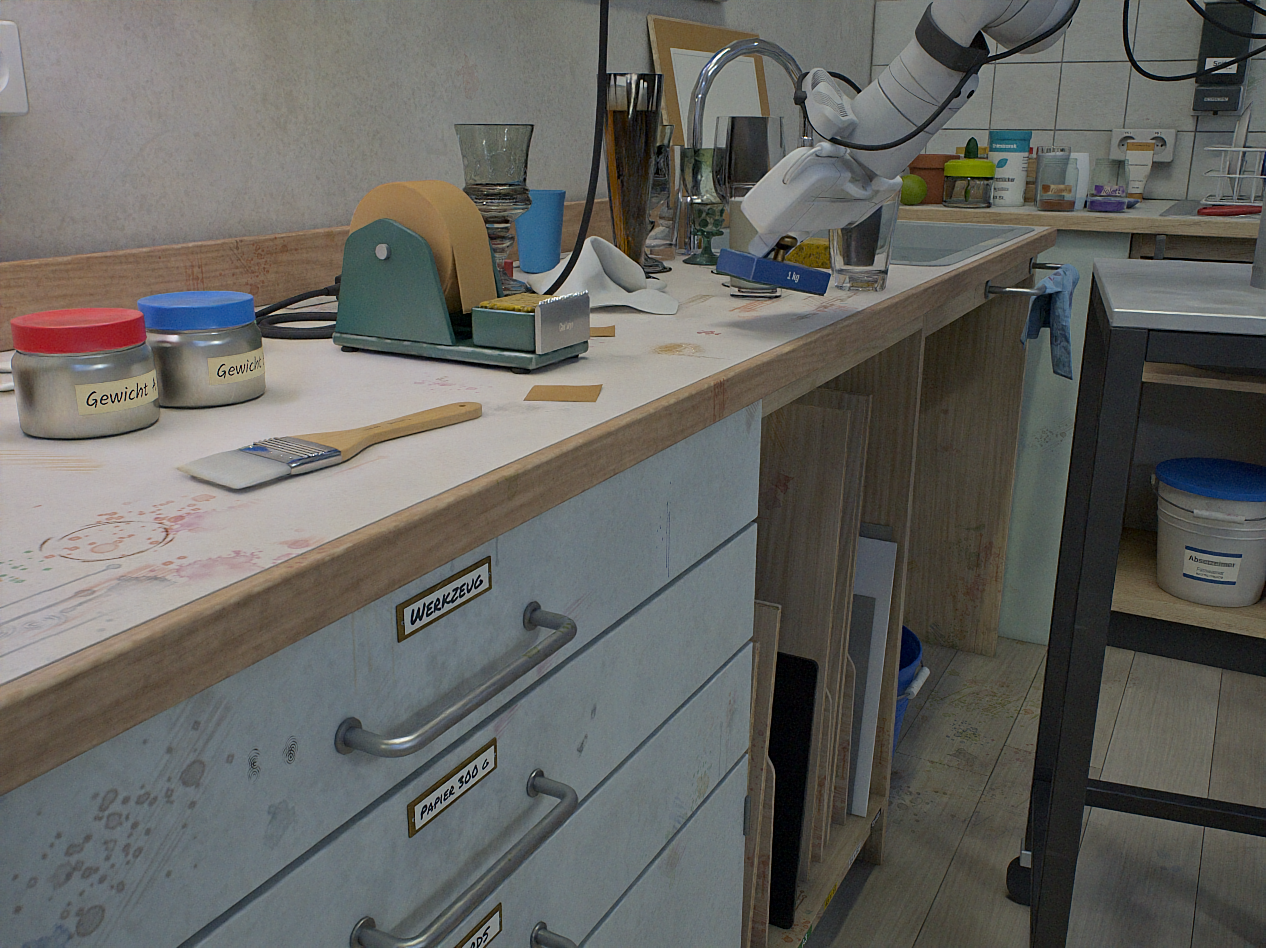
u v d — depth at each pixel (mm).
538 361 870
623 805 843
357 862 575
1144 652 2426
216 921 501
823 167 976
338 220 1304
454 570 613
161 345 749
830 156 985
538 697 711
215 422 729
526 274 1440
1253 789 1931
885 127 979
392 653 576
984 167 2300
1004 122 2751
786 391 1080
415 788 610
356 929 579
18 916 408
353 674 552
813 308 1193
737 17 2151
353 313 937
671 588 865
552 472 669
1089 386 1421
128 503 575
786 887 1402
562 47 1652
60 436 683
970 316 2250
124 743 438
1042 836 1454
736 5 2140
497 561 649
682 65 1933
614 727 811
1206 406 2681
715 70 1597
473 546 608
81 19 995
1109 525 1067
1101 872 1714
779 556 1441
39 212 986
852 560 1498
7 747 384
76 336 672
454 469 635
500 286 960
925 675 1857
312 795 538
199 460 624
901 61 969
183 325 747
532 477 650
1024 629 2470
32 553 508
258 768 504
